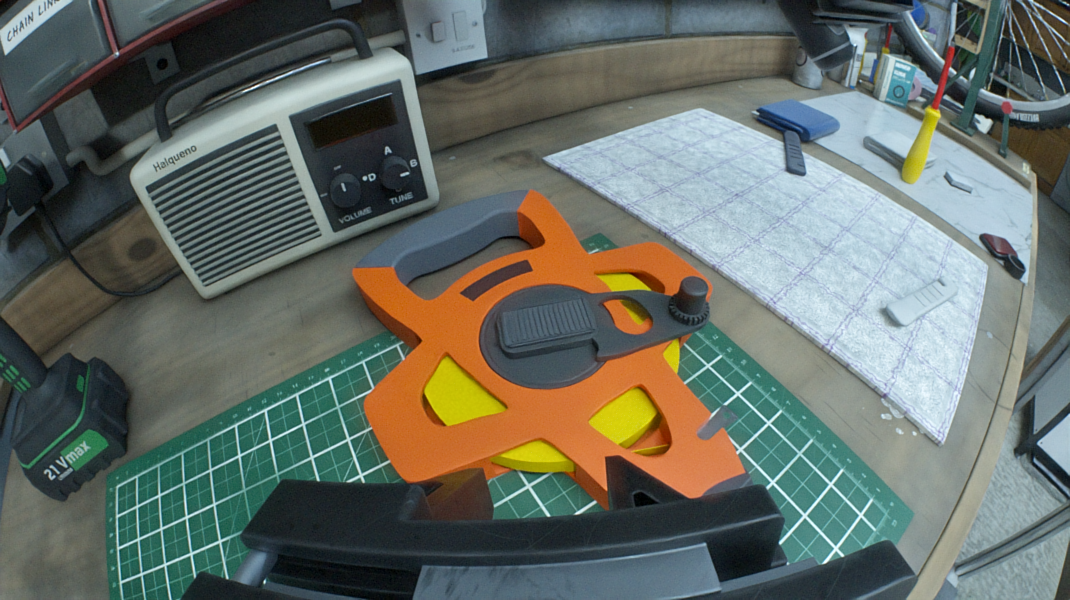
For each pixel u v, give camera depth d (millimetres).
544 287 258
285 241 314
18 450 125
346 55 352
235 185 263
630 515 54
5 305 222
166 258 349
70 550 135
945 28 952
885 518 157
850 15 171
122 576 135
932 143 515
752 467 192
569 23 476
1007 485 776
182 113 288
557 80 499
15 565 100
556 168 422
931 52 556
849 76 685
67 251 242
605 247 323
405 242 299
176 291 331
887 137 455
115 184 284
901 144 441
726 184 383
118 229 295
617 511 55
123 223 296
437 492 82
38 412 142
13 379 126
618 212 362
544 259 276
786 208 352
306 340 276
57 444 152
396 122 301
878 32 879
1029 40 1780
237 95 278
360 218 339
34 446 136
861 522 159
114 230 292
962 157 488
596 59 506
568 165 420
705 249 314
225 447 210
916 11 731
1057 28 1349
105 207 286
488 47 447
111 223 293
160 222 242
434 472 177
